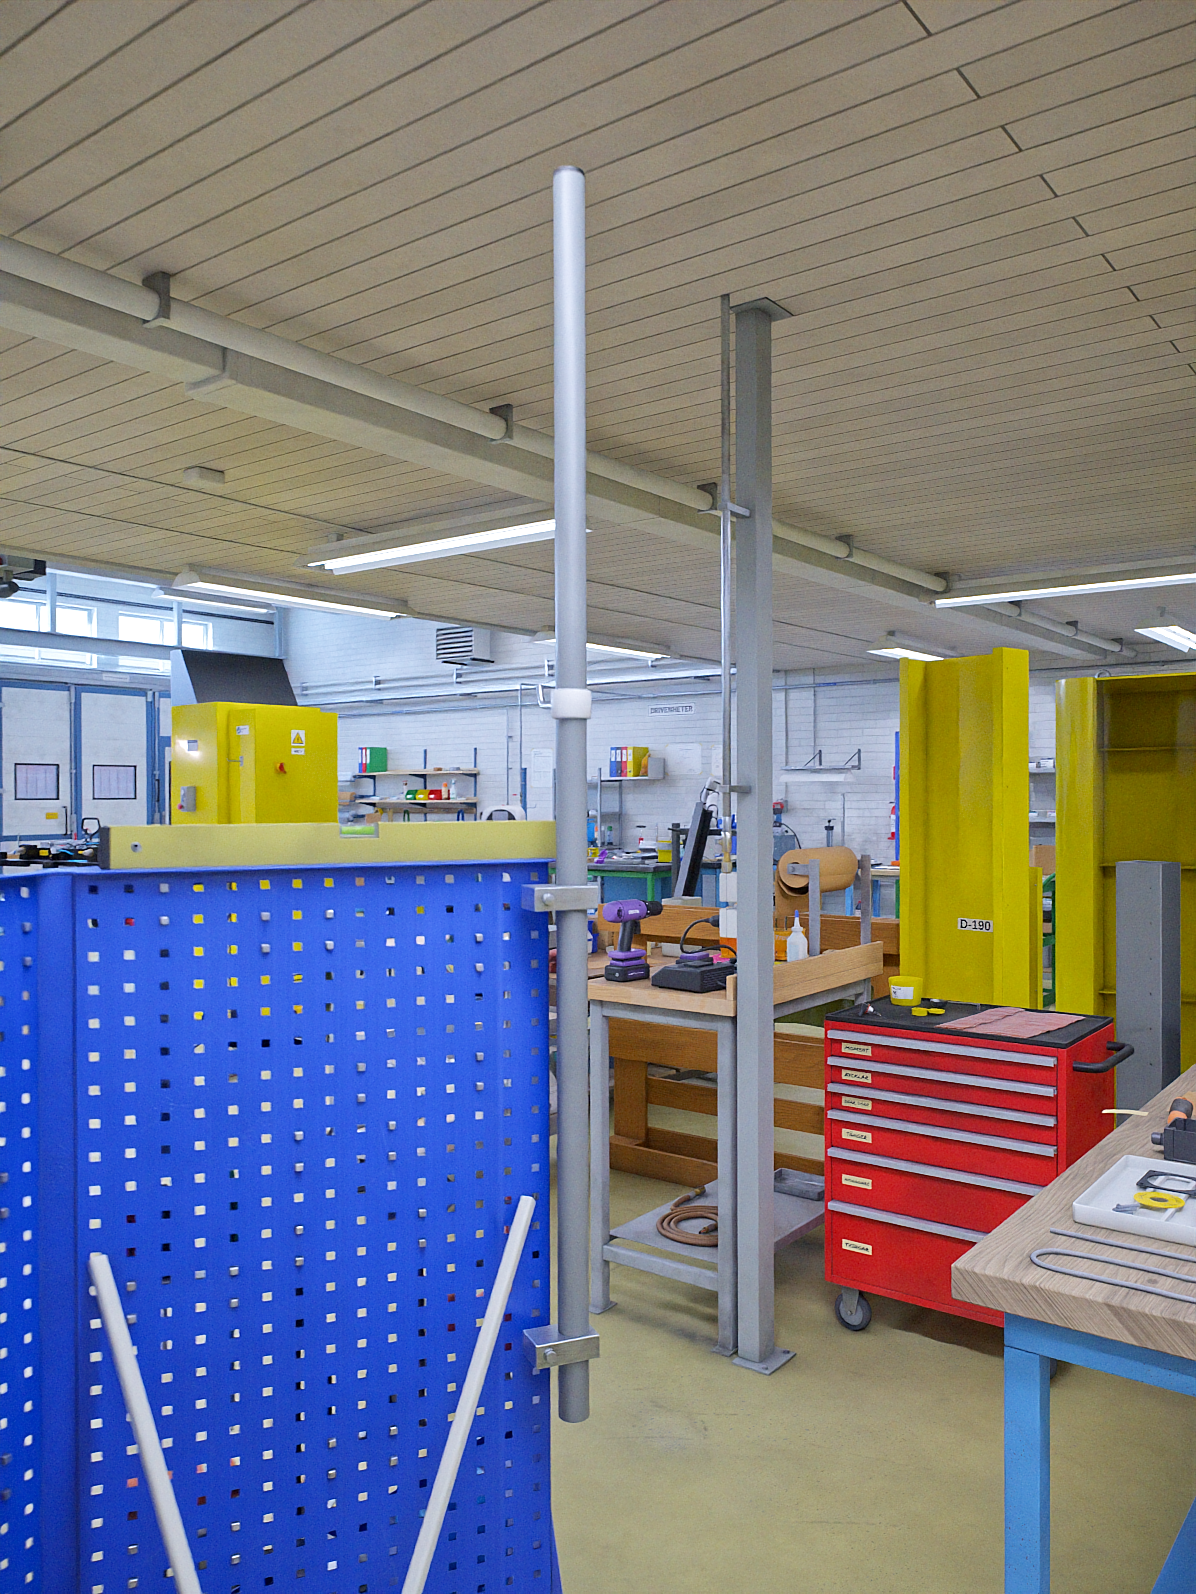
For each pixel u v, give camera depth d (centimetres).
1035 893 404.2
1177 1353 123.8
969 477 463.6
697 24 190.4
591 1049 334.7
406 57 198.6
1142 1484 248.9
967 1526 234.9
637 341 323.4
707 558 620.7
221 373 324.4
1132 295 294.6
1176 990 376.2
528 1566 158.6
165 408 377.8
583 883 154.2
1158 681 474.6
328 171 234.8
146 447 419.9
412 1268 152.5
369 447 385.9
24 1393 134.2
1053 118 217.3
